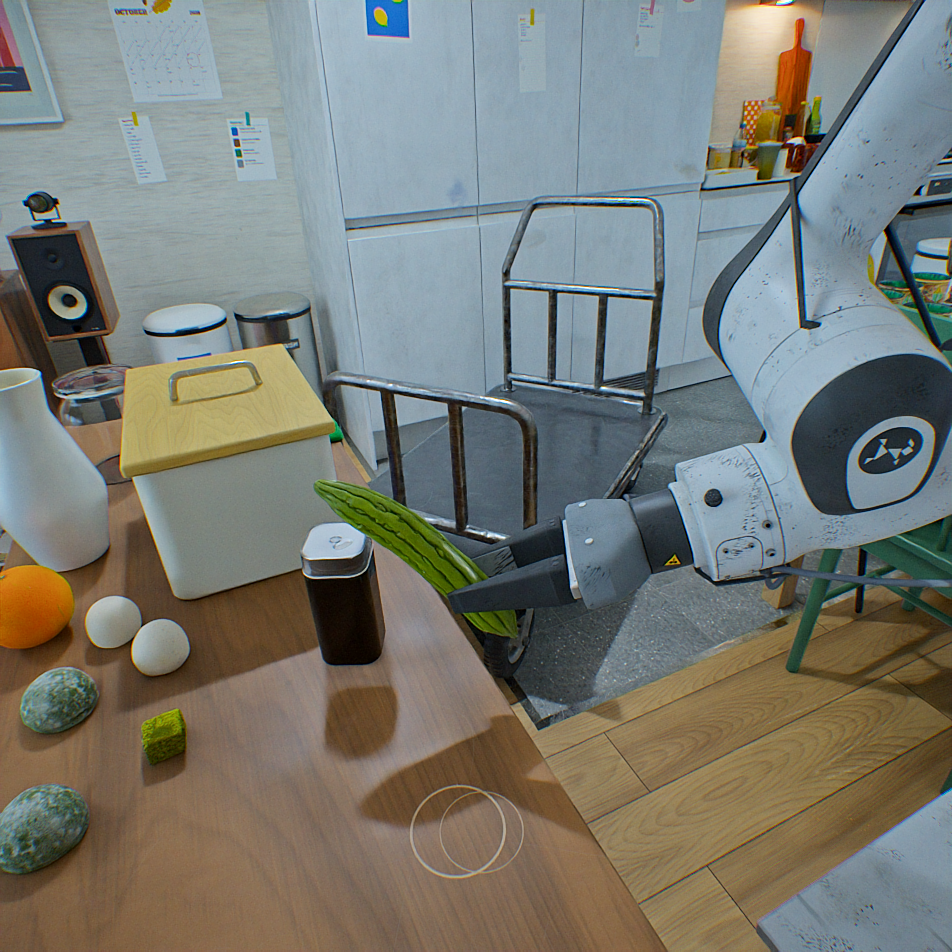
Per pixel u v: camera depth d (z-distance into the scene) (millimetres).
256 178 2486
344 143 1968
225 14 2230
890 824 1203
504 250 2339
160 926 384
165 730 481
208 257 2537
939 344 373
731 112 3225
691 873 1143
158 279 2498
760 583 1821
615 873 399
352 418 2642
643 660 1588
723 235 2741
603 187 2393
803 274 368
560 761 1352
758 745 1364
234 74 2314
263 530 644
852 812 1227
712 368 3142
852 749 1345
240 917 387
